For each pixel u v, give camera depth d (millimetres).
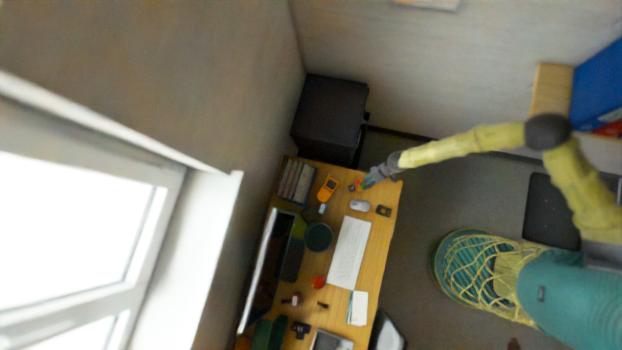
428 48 1163
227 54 760
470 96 1430
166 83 565
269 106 1174
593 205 792
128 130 501
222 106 801
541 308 988
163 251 938
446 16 983
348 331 1327
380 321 1437
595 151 1672
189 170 981
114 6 424
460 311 1951
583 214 831
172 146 629
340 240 1387
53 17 351
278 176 1502
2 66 313
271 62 1079
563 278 927
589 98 951
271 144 1321
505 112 1495
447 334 1935
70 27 373
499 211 2041
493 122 1633
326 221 1432
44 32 345
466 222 2052
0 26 301
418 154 1004
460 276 1790
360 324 1316
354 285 1350
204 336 1070
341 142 1374
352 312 1327
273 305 1386
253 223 1336
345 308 1347
